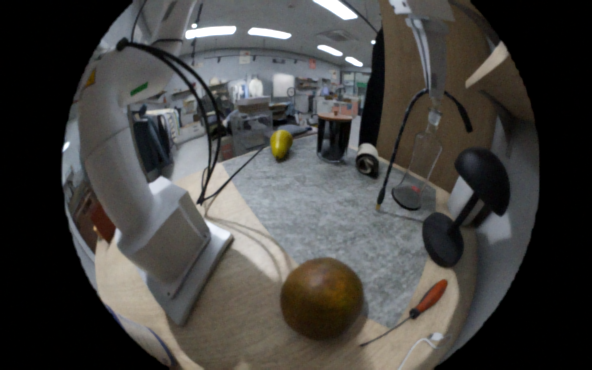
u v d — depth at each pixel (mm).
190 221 127
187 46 1608
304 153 416
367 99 470
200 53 2347
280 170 333
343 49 3605
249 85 3896
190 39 1356
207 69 2860
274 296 106
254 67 3913
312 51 4290
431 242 125
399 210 215
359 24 1592
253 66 3867
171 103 2540
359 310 56
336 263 88
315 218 213
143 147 761
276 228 194
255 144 1708
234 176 306
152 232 65
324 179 305
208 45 2145
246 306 89
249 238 176
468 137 172
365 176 316
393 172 334
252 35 2367
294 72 5060
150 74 52
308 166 351
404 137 374
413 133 342
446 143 251
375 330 53
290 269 140
